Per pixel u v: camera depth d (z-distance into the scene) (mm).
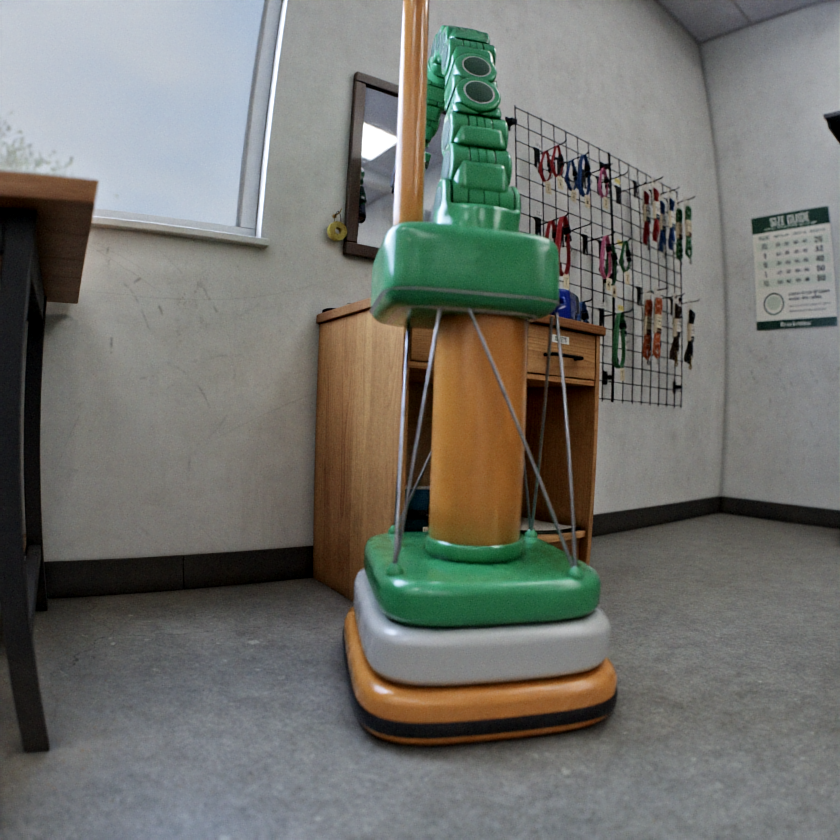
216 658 1091
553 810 644
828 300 2570
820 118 2469
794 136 2628
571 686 840
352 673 913
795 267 2723
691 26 2922
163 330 1468
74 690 870
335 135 1711
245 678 1014
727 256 3093
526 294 922
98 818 555
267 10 1592
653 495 2737
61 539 1338
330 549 1632
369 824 618
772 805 584
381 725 805
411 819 632
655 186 2416
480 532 969
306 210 1676
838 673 946
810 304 2663
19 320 650
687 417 2894
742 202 2974
